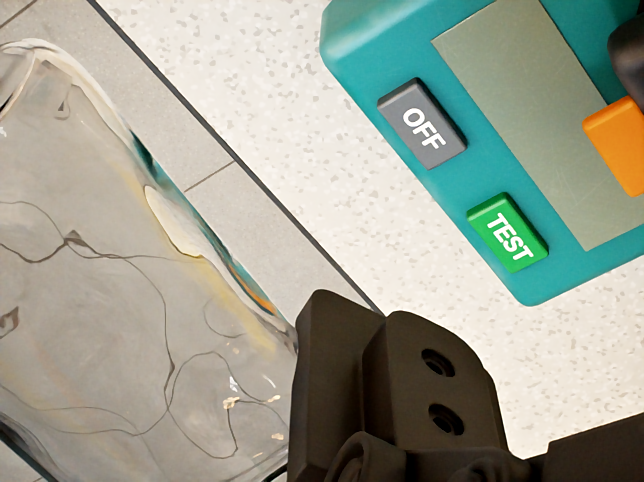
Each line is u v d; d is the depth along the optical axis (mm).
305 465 128
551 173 406
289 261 1619
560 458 97
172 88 442
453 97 388
